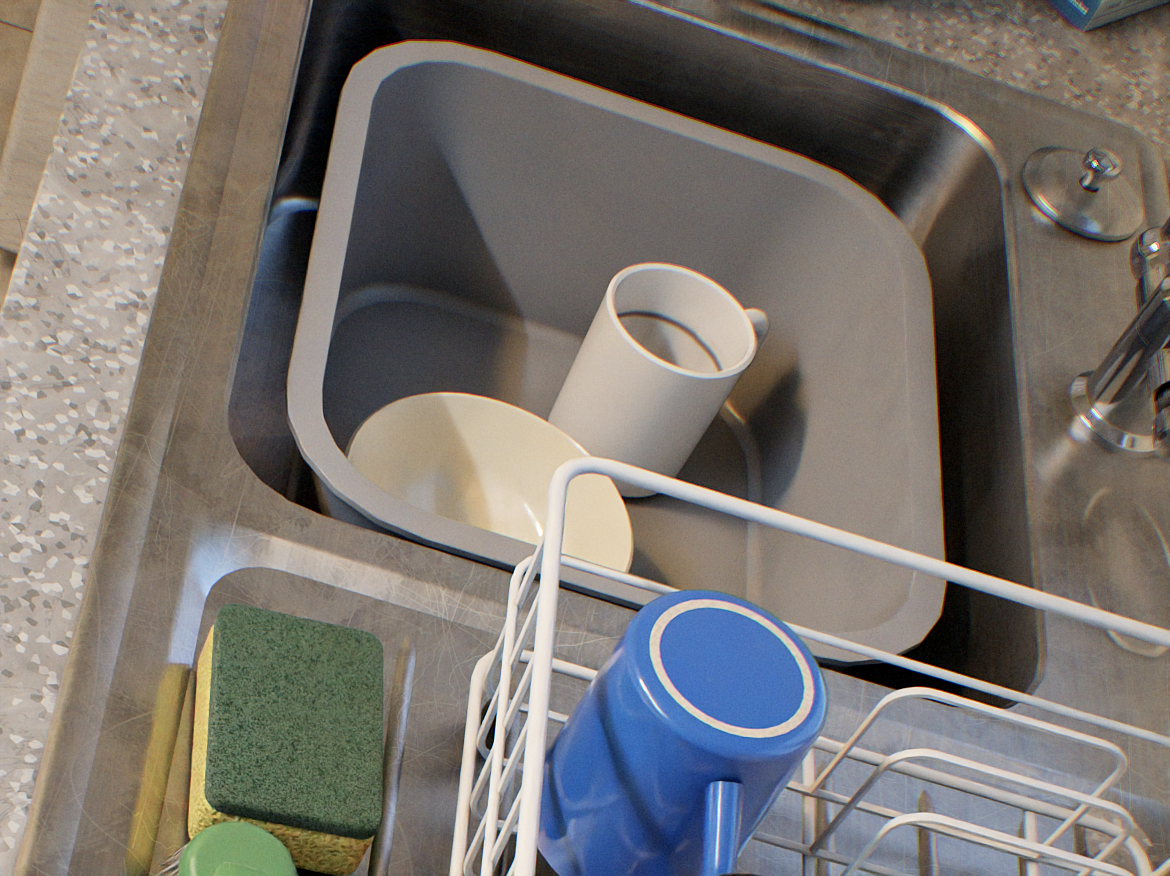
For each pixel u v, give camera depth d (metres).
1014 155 1.340
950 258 1.360
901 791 1.048
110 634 0.963
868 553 0.935
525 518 1.289
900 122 1.359
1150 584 1.164
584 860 0.921
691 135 1.322
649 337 1.354
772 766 0.871
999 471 1.216
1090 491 1.192
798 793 1.030
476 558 1.097
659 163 1.333
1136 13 1.470
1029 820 1.025
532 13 1.333
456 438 1.279
